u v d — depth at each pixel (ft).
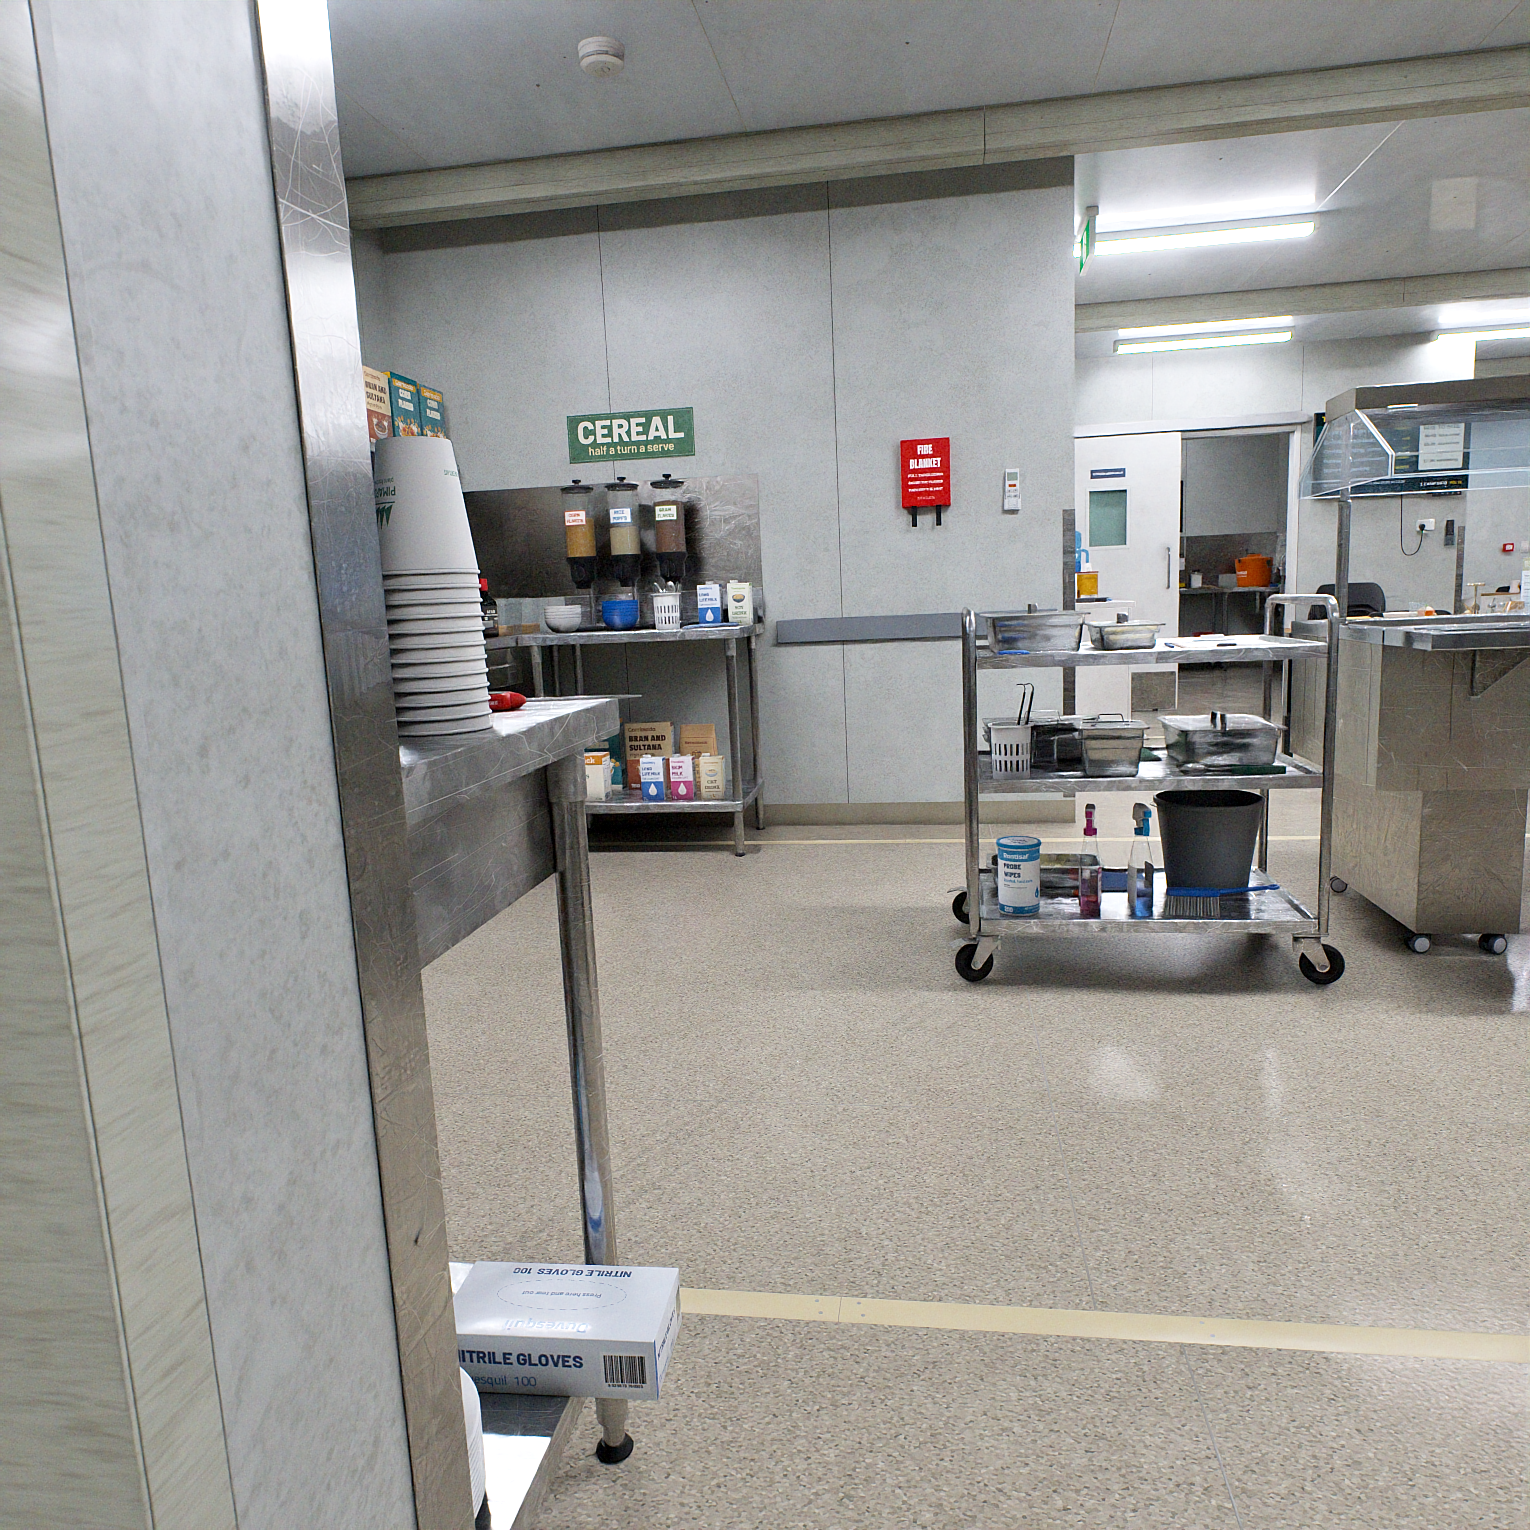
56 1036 1.027
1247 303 21.532
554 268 15.182
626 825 16.323
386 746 1.616
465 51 10.996
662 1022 8.669
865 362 14.753
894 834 15.067
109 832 1.075
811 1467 4.169
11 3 0.979
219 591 1.261
